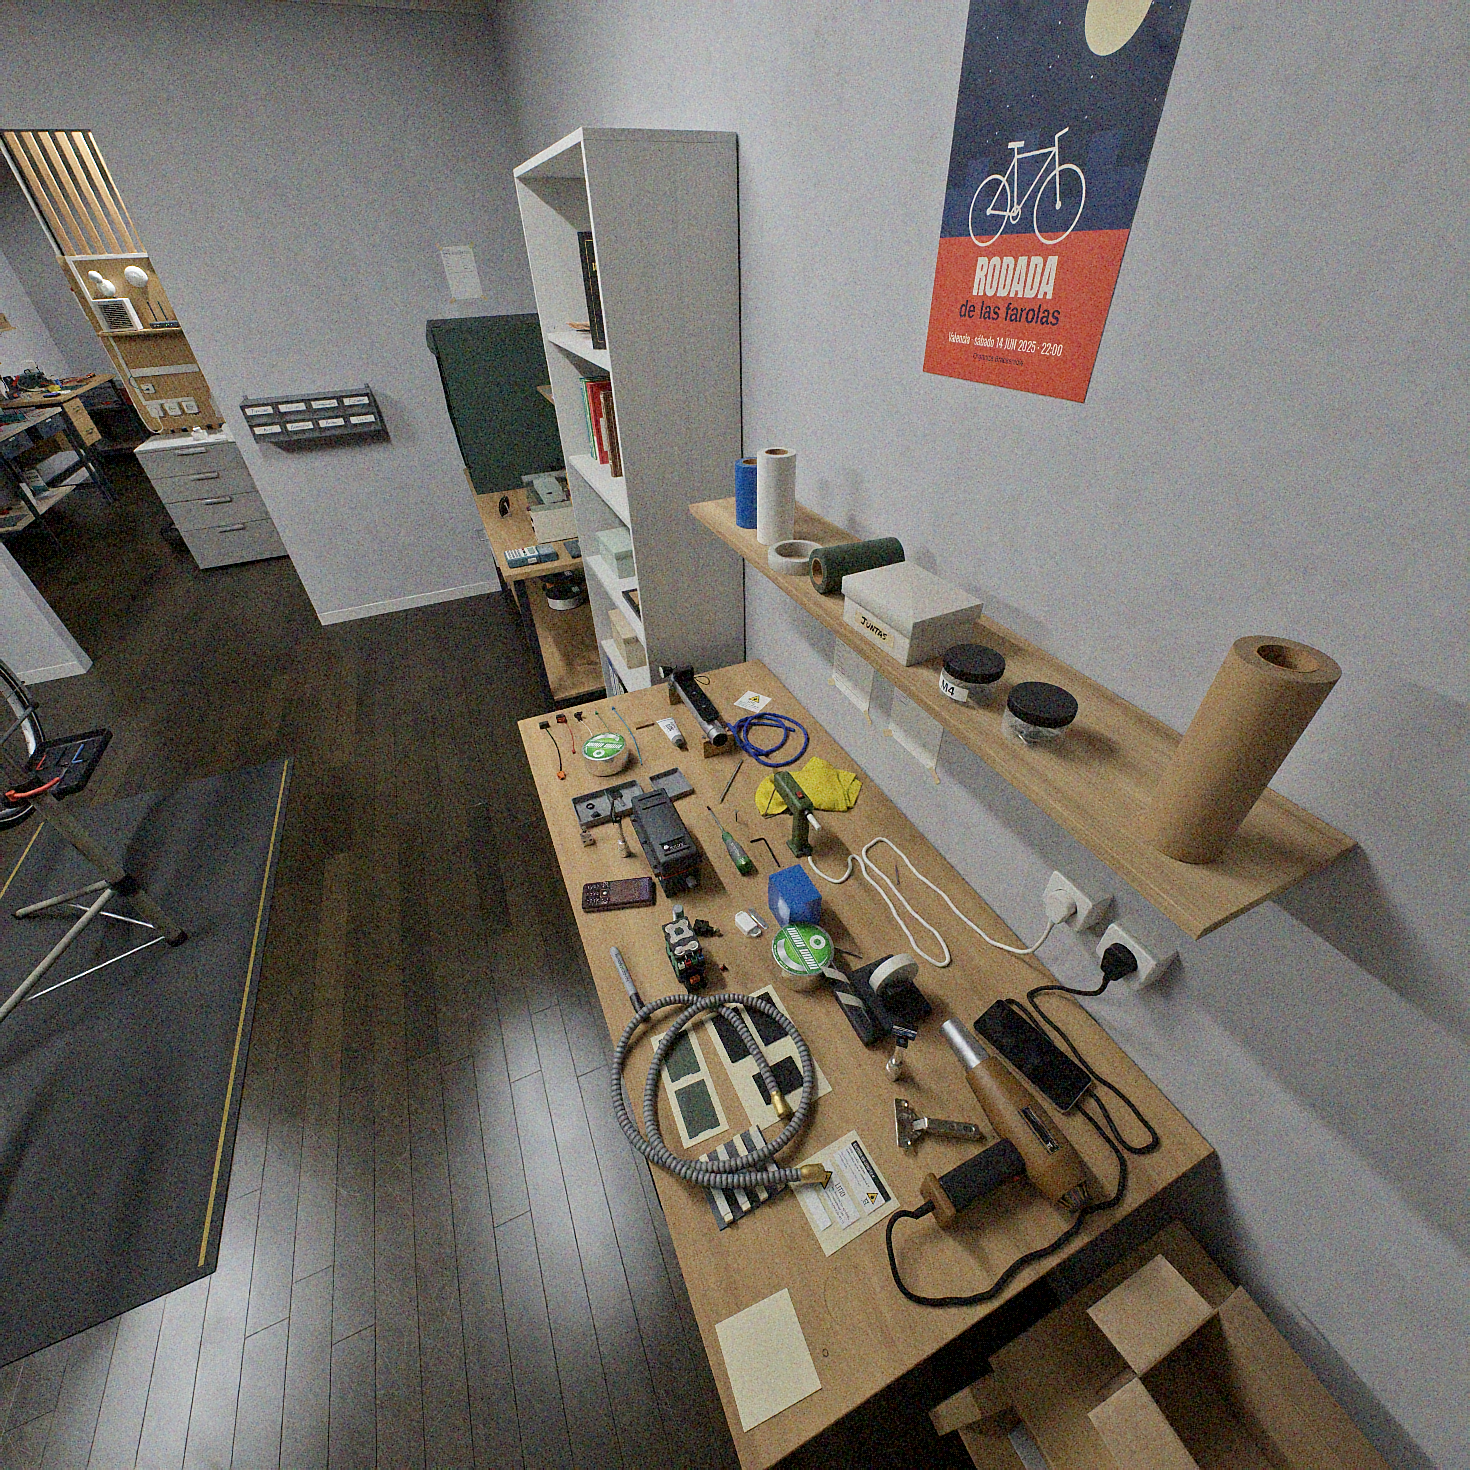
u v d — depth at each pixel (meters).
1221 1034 0.783
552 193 1.735
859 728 1.417
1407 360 0.475
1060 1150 0.776
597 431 1.986
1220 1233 0.866
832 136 0.978
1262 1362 0.689
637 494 1.524
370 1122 1.573
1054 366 0.744
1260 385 0.566
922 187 0.848
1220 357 0.588
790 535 1.185
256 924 2.041
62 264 3.603
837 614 0.966
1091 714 0.754
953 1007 0.997
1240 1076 0.774
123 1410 1.175
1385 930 0.591
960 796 1.144
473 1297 1.304
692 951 1.004
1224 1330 0.725
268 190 2.637
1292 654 0.488
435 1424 1.159
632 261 1.255
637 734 1.568
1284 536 0.581
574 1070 1.666
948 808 1.188
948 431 0.929
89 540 4.901
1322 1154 0.704
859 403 1.101
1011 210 0.738
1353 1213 0.688
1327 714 0.588
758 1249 0.761
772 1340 0.696
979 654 0.771
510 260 3.106
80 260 3.623
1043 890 1.010
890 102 0.857
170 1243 1.378
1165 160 0.583
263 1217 1.418
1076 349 0.713
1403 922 0.576
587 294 1.504
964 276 0.825
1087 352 0.703
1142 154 0.598
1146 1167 0.819
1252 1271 0.833
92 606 3.957
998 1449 1.020
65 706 3.071
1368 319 0.489
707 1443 1.135
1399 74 0.437
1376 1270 0.681
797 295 1.181
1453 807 0.522
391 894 2.133
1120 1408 0.673
